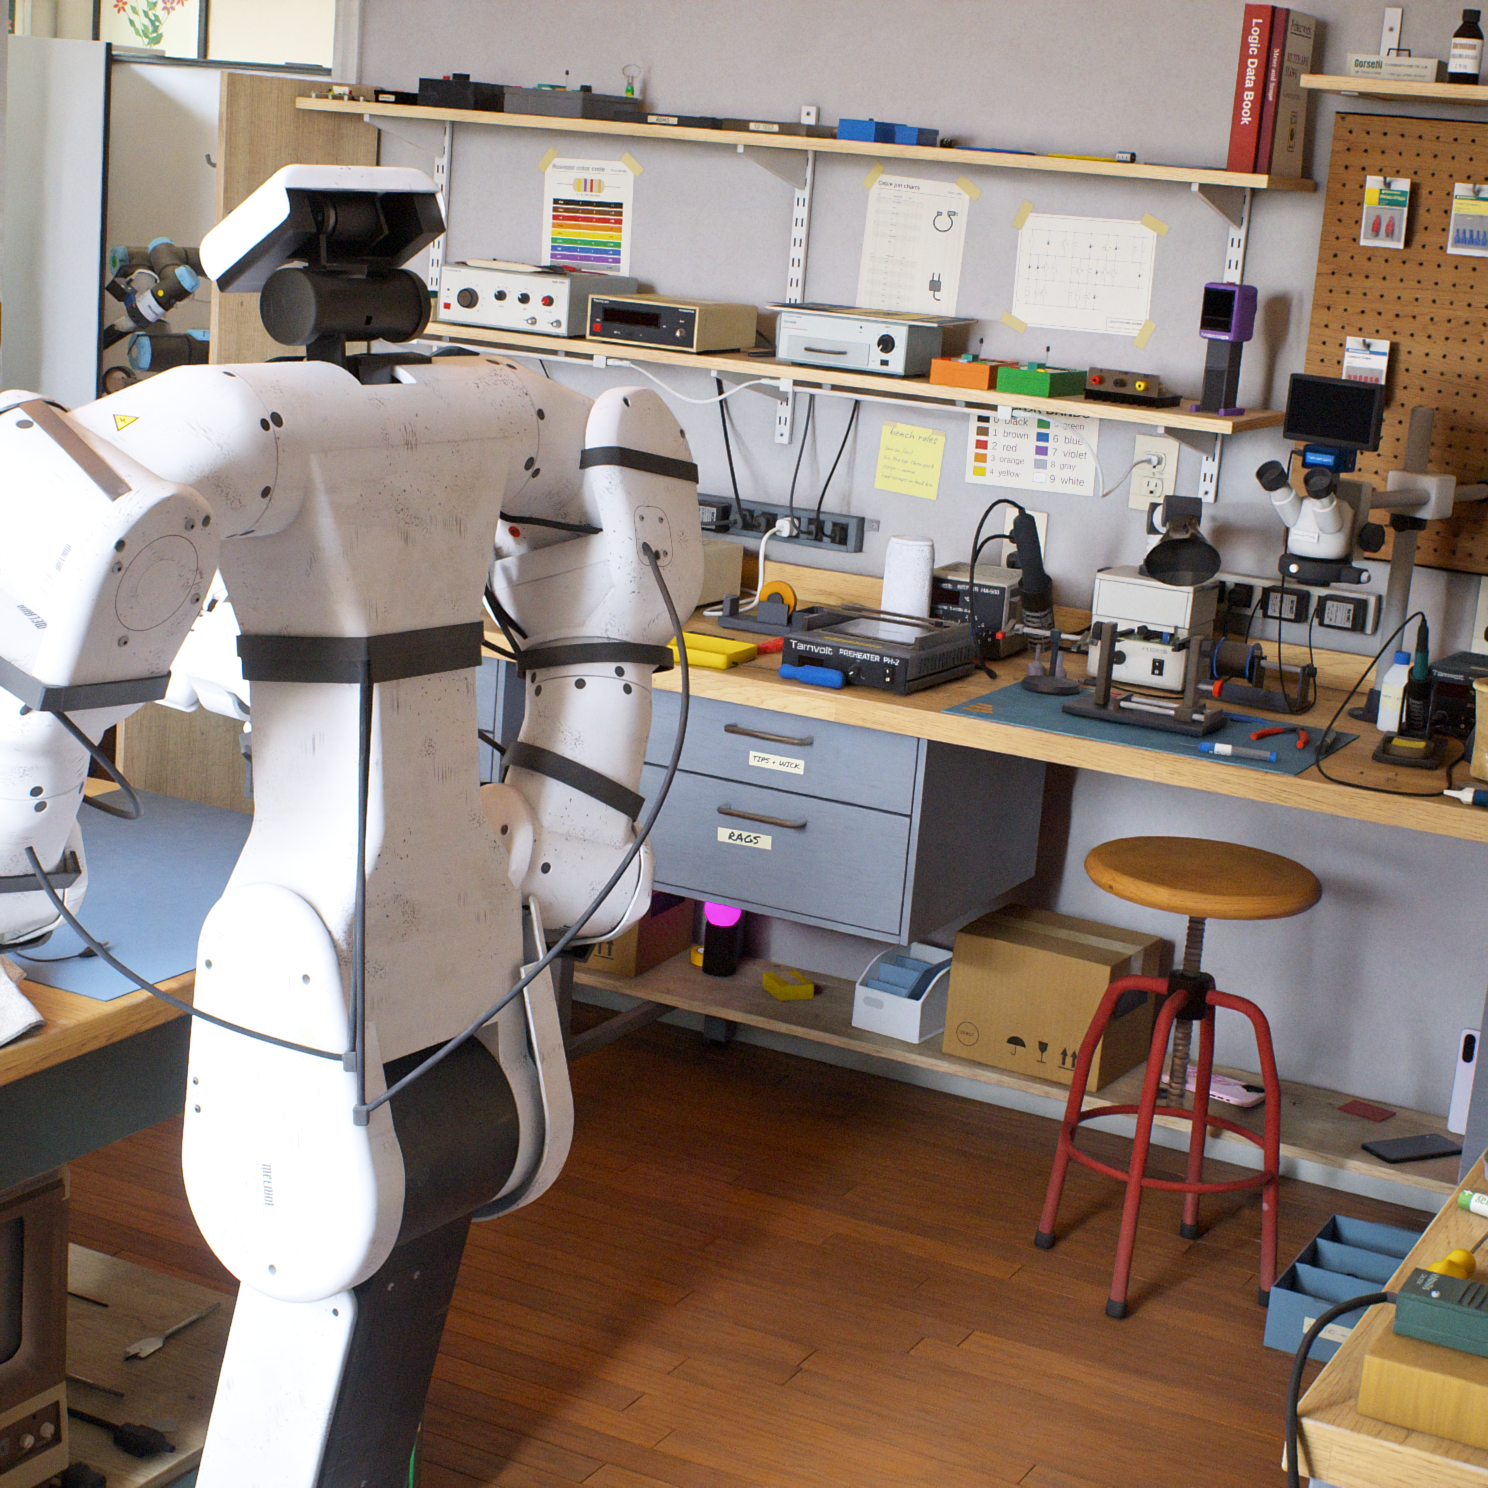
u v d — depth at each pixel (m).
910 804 3.635
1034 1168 4.090
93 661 1.446
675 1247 3.689
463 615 1.674
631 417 1.783
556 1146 1.755
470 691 1.685
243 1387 1.748
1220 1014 4.163
